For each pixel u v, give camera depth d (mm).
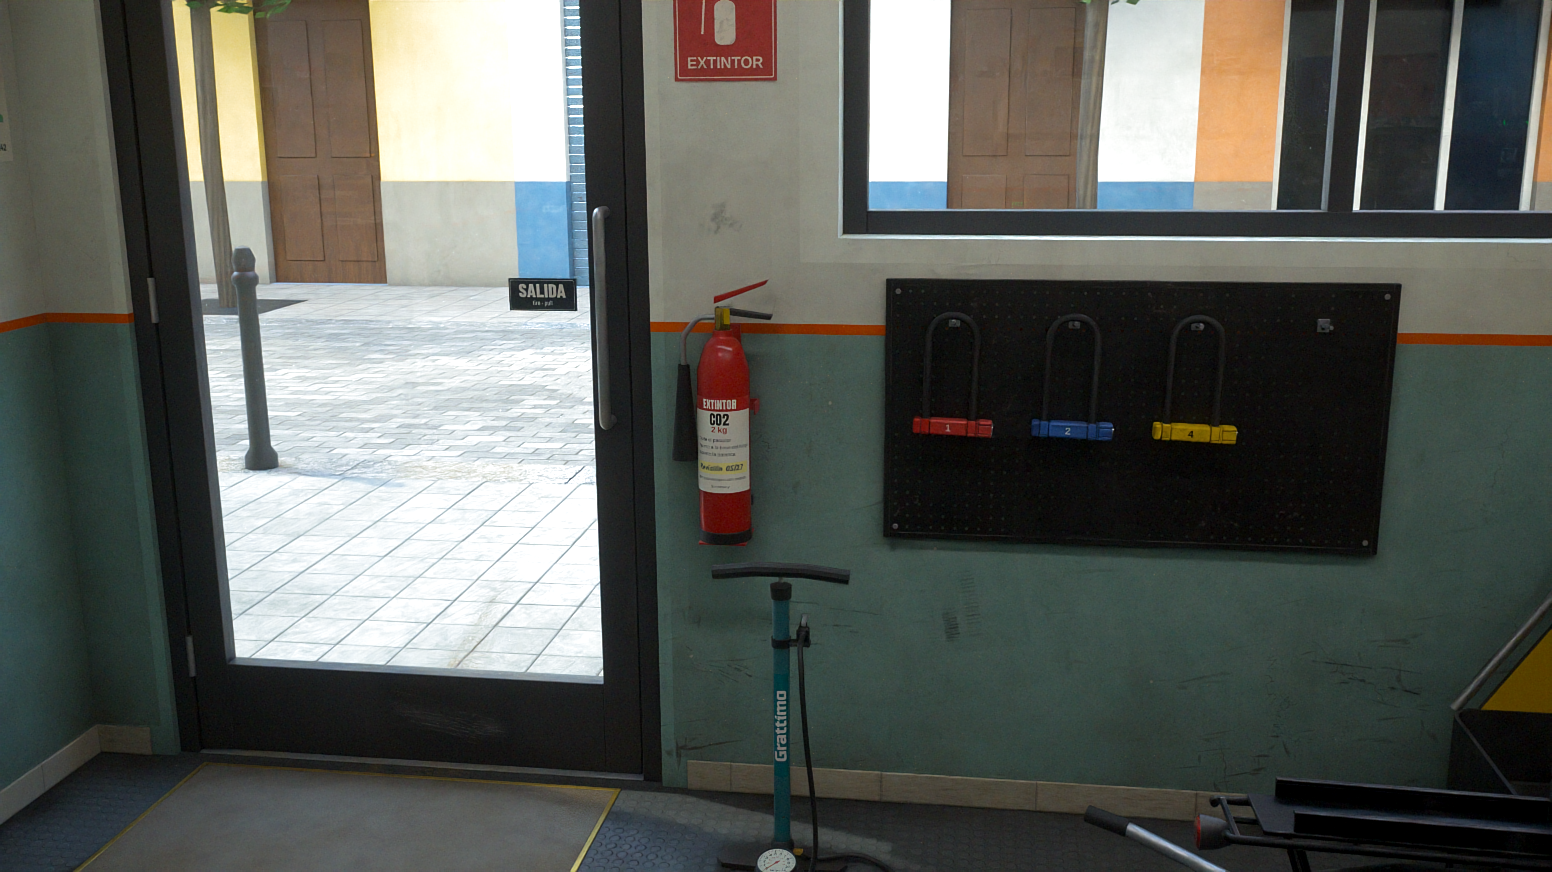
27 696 3224
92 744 3453
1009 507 3003
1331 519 2909
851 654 3149
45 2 3086
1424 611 2941
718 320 2930
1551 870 1429
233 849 3018
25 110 3149
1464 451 2858
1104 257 2877
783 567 2797
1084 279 2892
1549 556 2879
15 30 3111
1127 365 2901
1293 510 2917
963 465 2998
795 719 3204
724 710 3225
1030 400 2946
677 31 2899
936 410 2980
